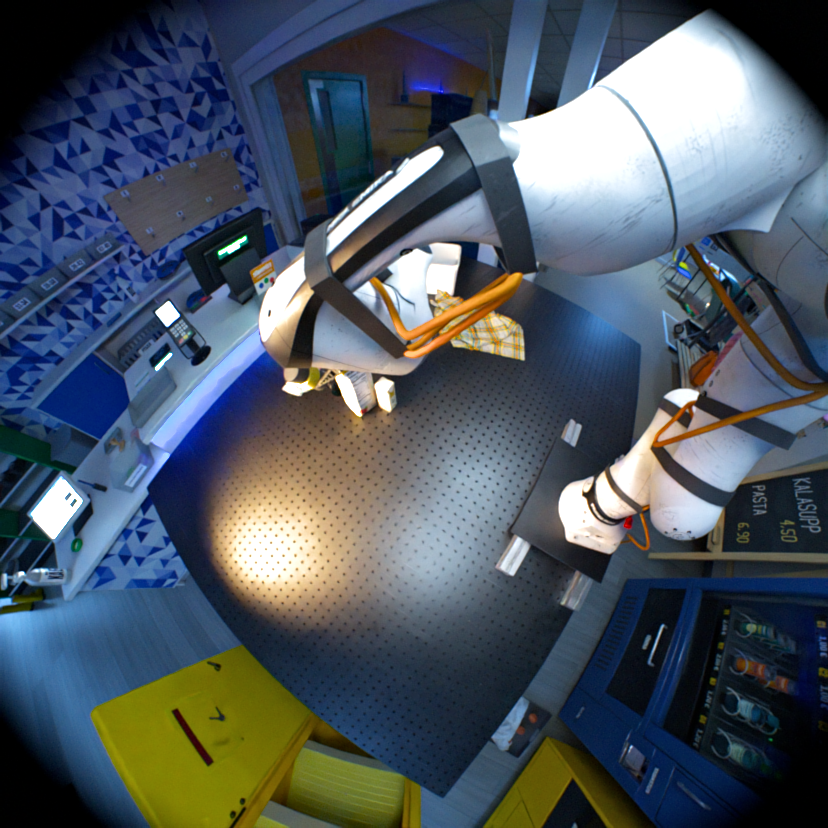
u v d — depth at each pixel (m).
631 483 0.354
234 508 0.598
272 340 0.179
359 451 0.686
